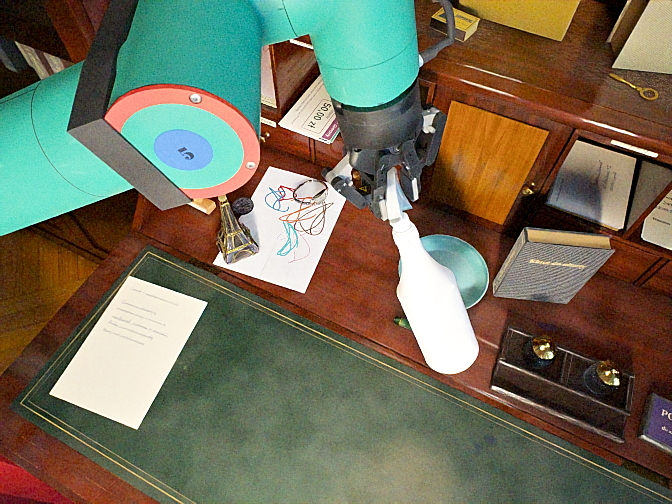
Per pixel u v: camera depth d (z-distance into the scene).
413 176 0.500
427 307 0.549
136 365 0.723
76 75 0.256
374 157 0.447
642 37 0.565
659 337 0.751
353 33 0.320
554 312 0.773
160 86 0.219
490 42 0.632
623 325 0.761
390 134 0.401
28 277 1.673
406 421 0.681
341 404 0.693
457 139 0.729
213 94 0.227
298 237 0.849
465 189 0.803
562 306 0.779
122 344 0.740
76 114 0.237
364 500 0.627
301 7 0.302
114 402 0.693
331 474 0.644
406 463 0.651
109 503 0.626
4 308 1.608
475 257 0.808
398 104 0.379
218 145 0.250
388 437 0.669
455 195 0.825
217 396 0.699
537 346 0.678
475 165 0.753
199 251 0.833
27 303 1.618
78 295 0.787
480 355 0.733
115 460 0.653
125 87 0.226
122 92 0.225
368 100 0.367
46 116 0.257
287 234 0.853
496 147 0.707
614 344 0.744
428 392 0.703
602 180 0.787
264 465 0.650
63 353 0.734
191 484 0.637
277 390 0.704
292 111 0.876
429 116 0.461
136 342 0.742
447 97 0.683
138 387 0.705
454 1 0.684
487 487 0.636
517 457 0.655
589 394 0.690
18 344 1.540
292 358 0.730
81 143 0.242
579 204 0.760
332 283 0.800
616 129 0.547
